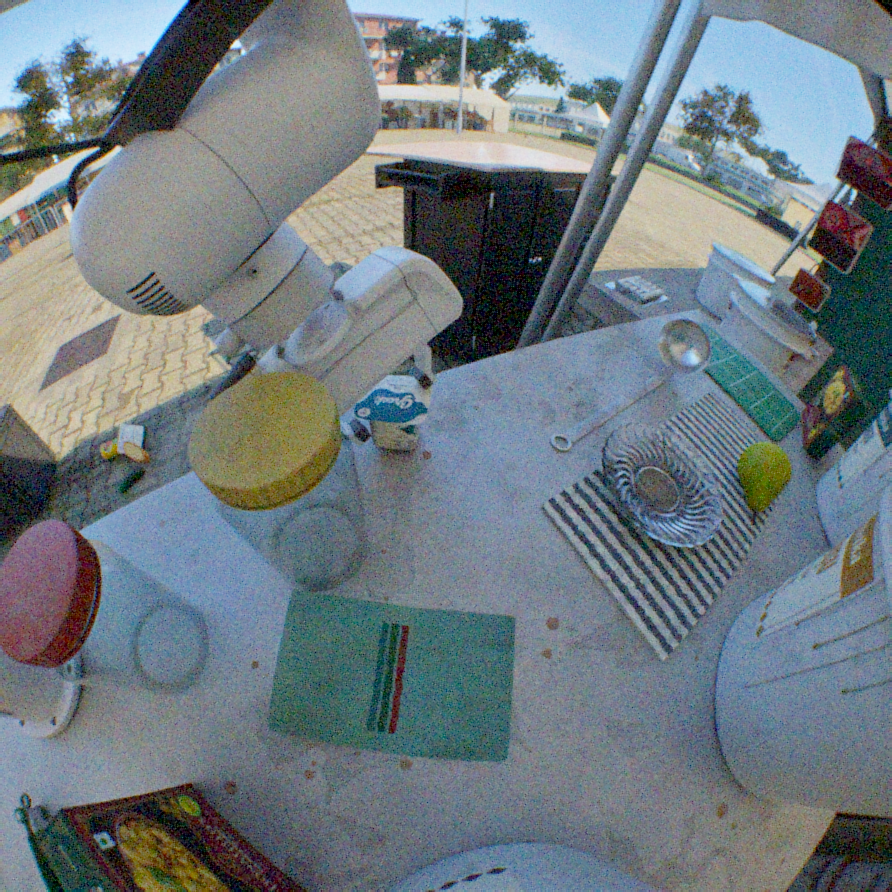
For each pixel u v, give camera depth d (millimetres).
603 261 2595
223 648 248
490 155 1004
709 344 382
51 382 1706
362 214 3033
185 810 153
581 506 320
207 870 115
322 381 258
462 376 414
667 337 438
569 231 634
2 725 166
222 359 1688
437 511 320
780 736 140
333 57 68
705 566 287
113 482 1268
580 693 237
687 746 205
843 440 1325
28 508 1086
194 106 63
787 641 165
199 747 204
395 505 322
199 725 213
